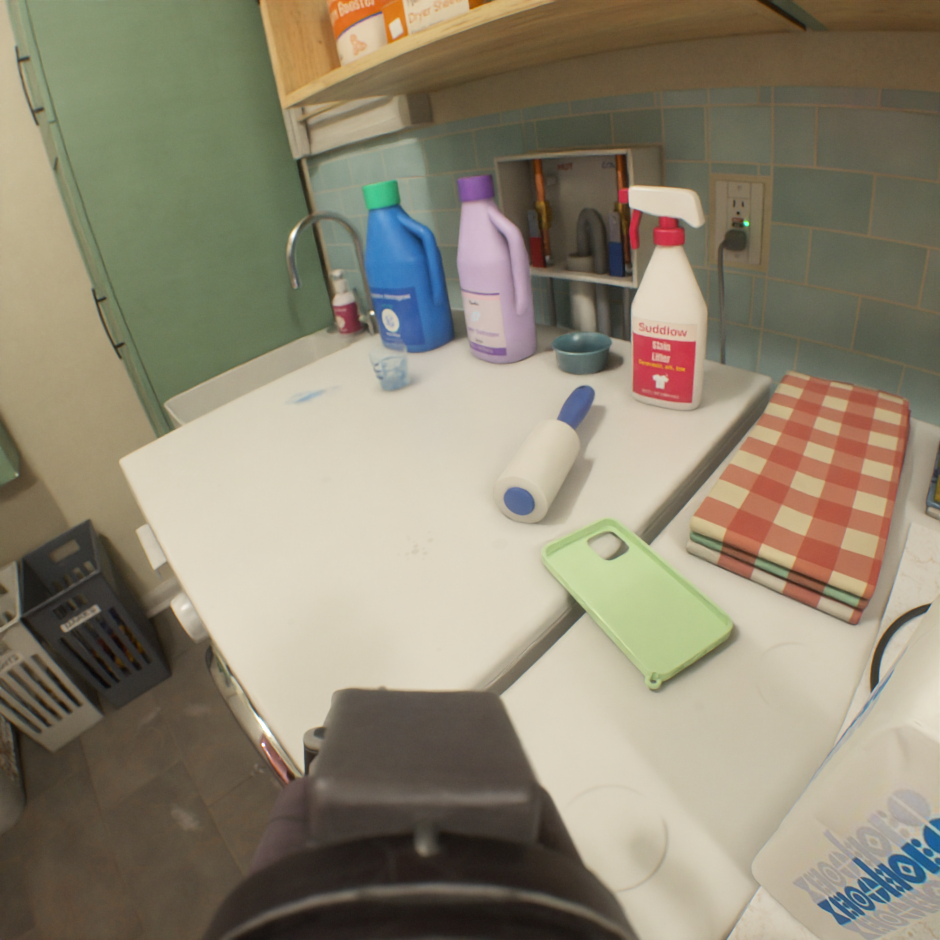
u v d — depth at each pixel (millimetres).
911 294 506
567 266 846
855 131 462
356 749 69
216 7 984
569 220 835
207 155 1139
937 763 104
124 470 697
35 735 1261
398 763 66
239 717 589
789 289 629
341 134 1124
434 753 70
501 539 461
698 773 263
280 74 679
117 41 874
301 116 1161
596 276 771
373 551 472
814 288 601
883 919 126
